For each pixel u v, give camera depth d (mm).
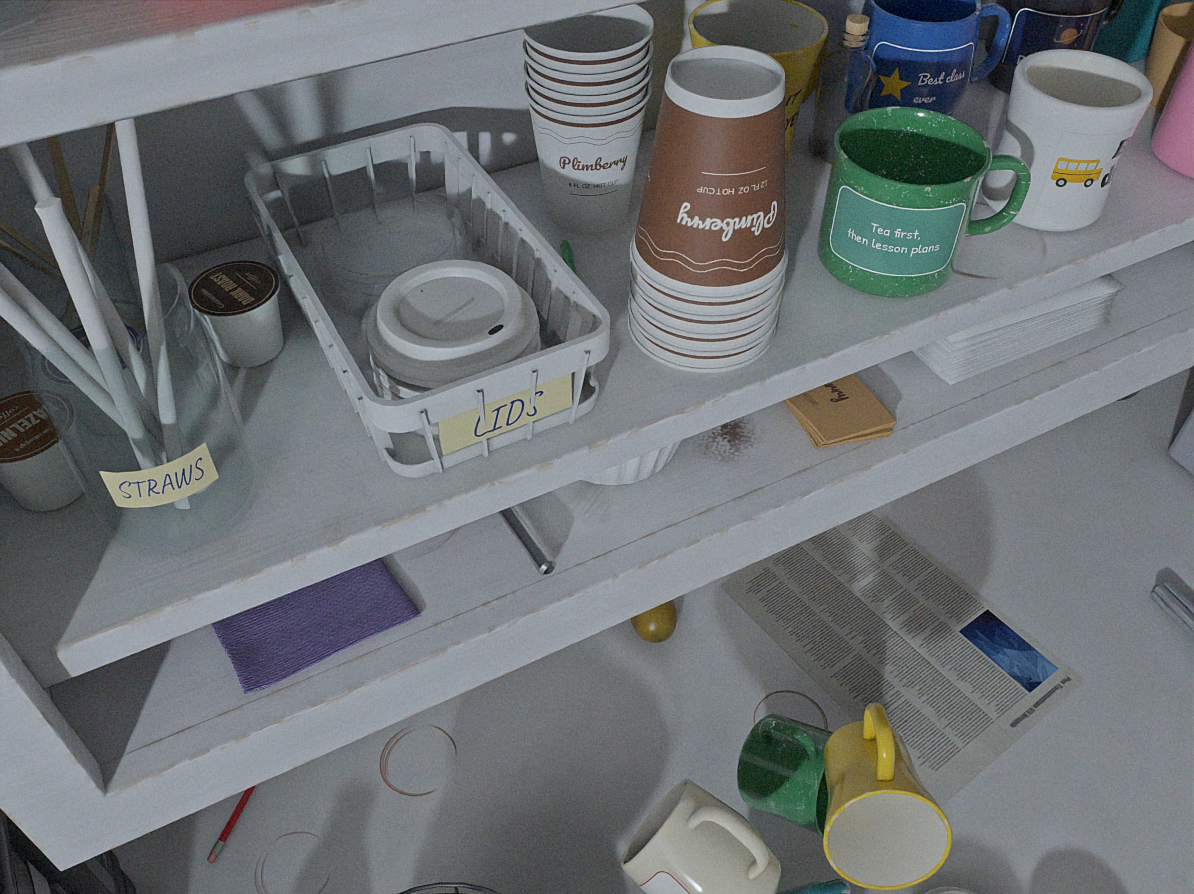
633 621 1147
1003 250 682
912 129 649
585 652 1154
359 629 585
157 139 619
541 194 726
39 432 500
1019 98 656
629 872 746
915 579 1224
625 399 582
